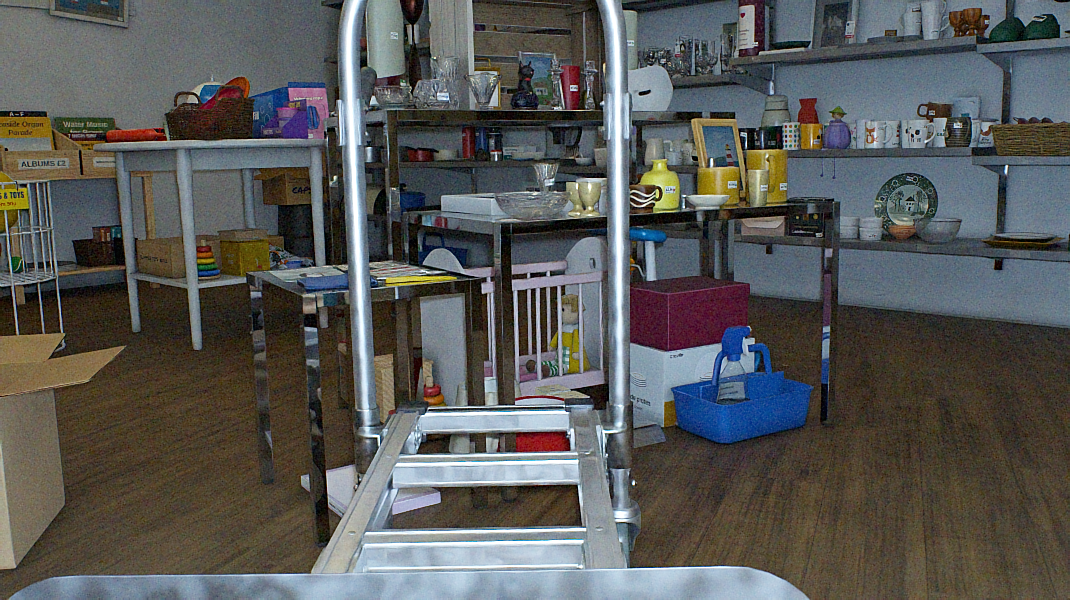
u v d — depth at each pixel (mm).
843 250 3969
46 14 4845
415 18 2208
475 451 1753
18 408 1599
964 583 1424
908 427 2229
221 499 1851
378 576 469
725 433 2121
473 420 1461
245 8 5662
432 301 2434
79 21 4970
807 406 2242
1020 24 3173
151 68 5279
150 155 3406
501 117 2167
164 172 5390
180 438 2264
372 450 1377
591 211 1885
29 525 1618
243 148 3392
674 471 1964
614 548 937
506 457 1245
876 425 2252
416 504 1784
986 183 3525
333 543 962
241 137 3250
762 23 3775
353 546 960
